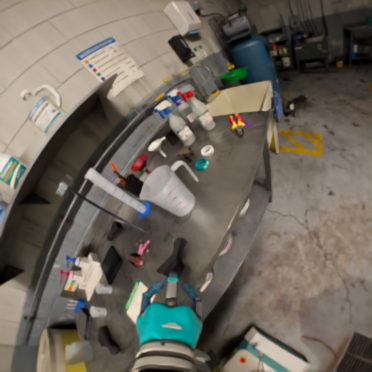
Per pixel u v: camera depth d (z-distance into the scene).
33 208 0.392
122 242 0.542
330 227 0.614
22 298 0.283
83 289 0.513
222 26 0.837
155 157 0.827
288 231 0.840
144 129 0.767
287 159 1.166
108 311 0.344
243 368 0.288
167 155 0.733
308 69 1.675
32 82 0.259
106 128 0.610
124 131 0.641
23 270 0.322
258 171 1.329
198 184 0.478
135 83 0.636
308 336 0.304
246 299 0.726
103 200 0.679
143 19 0.474
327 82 1.180
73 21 0.241
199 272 0.295
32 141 0.347
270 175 0.771
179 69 0.809
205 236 0.349
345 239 0.489
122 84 0.582
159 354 0.054
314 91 1.304
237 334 0.569
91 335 0.291
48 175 0.438
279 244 0.833
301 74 1.734
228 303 0.776
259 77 1.100
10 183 0.216
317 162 0.916
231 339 0.560
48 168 0.432
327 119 0.988
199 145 0.617
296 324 0.405
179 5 0.469
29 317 0.262
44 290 0.402
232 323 0.648
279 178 1.131
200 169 0.503
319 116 1.086
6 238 0.212
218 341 0.589
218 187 0.419
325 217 0.676
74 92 0.426
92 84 0.474
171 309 0.108
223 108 1.076
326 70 1.299
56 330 0.335
